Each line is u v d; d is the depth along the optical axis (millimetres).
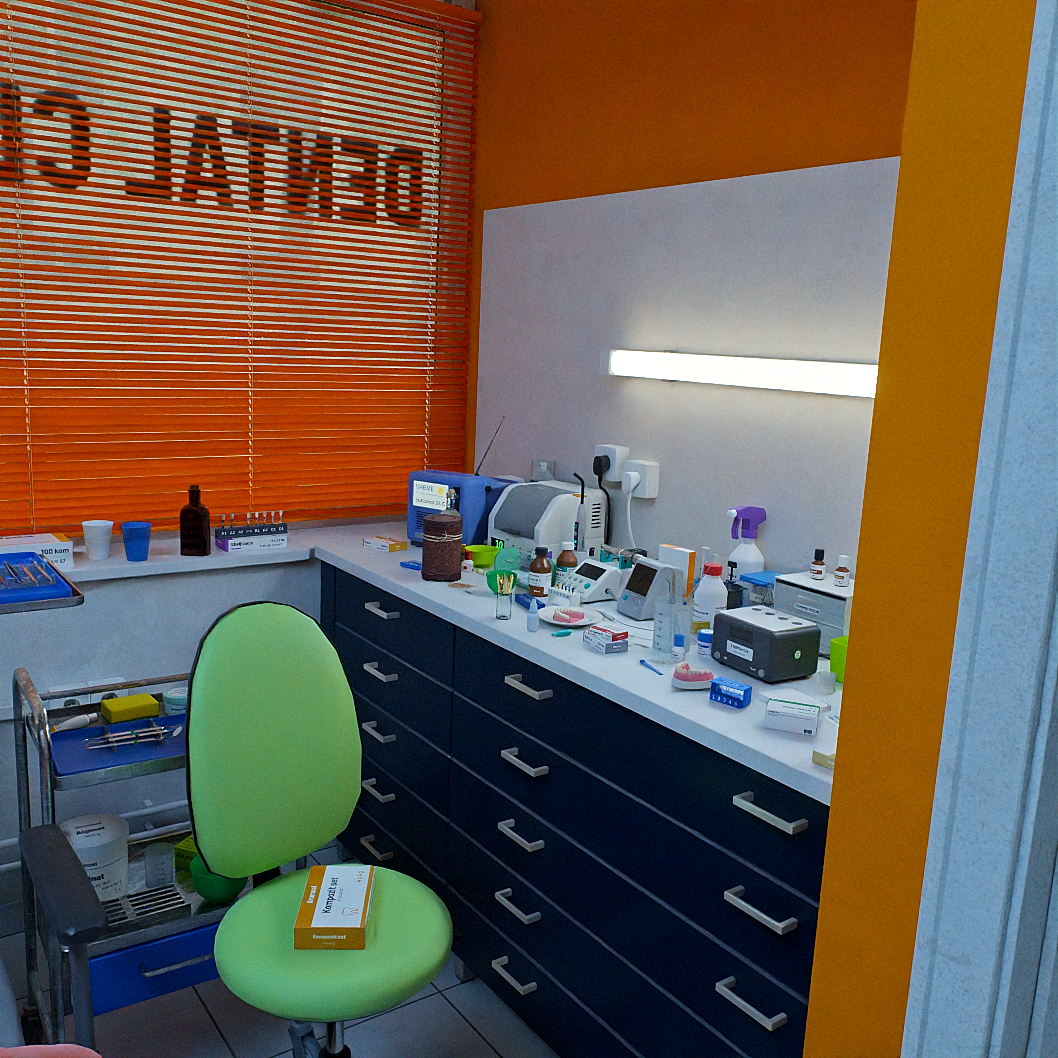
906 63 1819
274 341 2690
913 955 902
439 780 2204
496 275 2907
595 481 2609
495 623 1990
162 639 2470
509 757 1911
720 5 2163
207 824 1488
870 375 1849
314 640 1636
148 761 1713
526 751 1923
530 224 2757
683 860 1588
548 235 2696
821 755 1376
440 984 2271
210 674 1505
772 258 2090
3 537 2315
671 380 2333
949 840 850
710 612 1903
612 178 2482
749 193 2127
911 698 885
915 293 854
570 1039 1872
